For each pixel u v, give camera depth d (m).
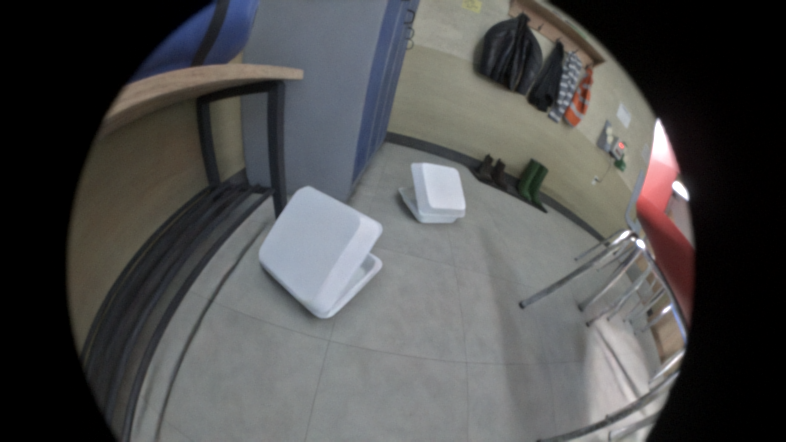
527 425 0.292
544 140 1.214
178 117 0.230
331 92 0.423
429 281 0.538
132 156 0.149
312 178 0.644
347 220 0.341
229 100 0.372
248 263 0.455
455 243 0.687
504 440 0.272
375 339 0.400
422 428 0.290
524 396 0.345
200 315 0.329
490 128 1.305
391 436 0.274
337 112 0.470
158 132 0.194
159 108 0.145
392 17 0.295
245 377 0.284
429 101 1.248
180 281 0.361
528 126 1.178
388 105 1.024
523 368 0.398
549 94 0.793
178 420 0.170
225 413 0.226
